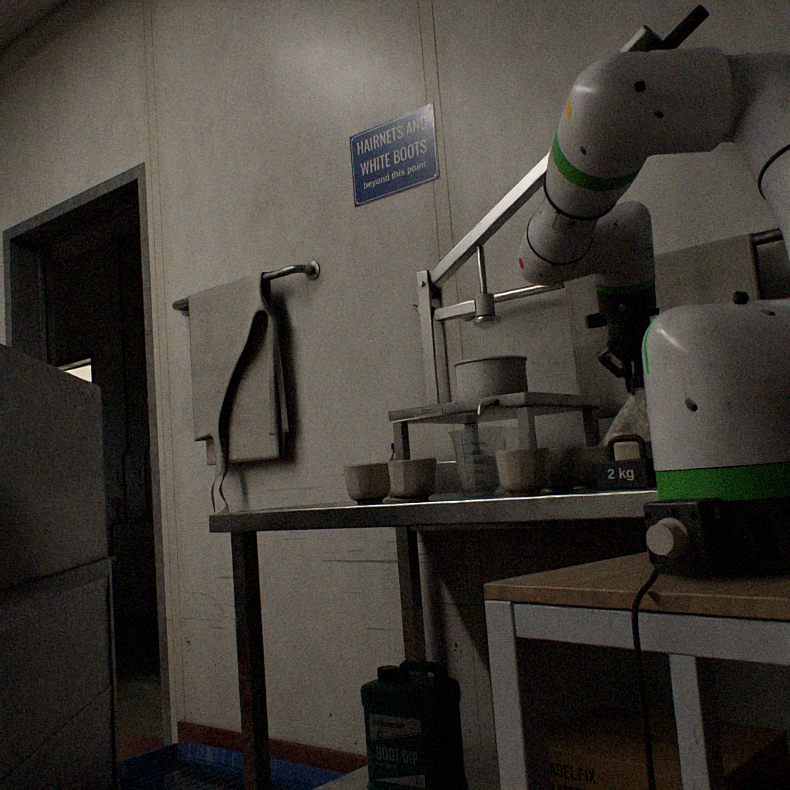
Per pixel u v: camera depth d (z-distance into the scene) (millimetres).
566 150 1118
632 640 716
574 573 863
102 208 3464
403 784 1766
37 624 1281
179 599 2924
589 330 1913
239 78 2825
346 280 2490
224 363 2691
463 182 2240
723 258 1736
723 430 772
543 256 1394
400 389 2348
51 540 1371
